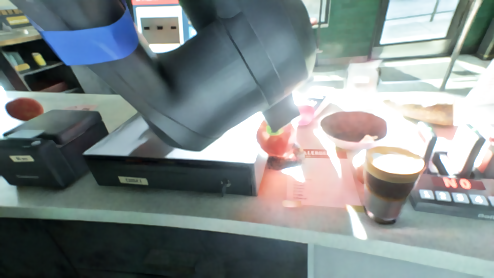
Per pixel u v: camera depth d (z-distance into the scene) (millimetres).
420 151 551
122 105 1127
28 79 3174
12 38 2592
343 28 3948
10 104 995
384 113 860
